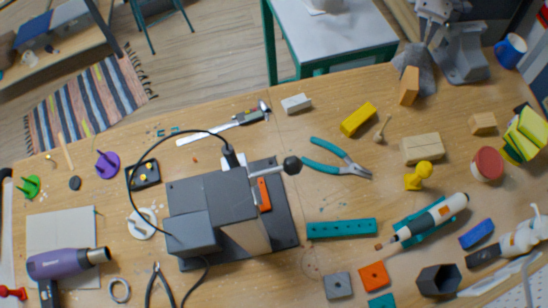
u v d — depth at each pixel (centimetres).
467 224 63.4
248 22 211.8
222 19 214.7
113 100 191.5
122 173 73.1
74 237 65.9
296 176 70.8
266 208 65.8
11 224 68.2
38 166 75.2
